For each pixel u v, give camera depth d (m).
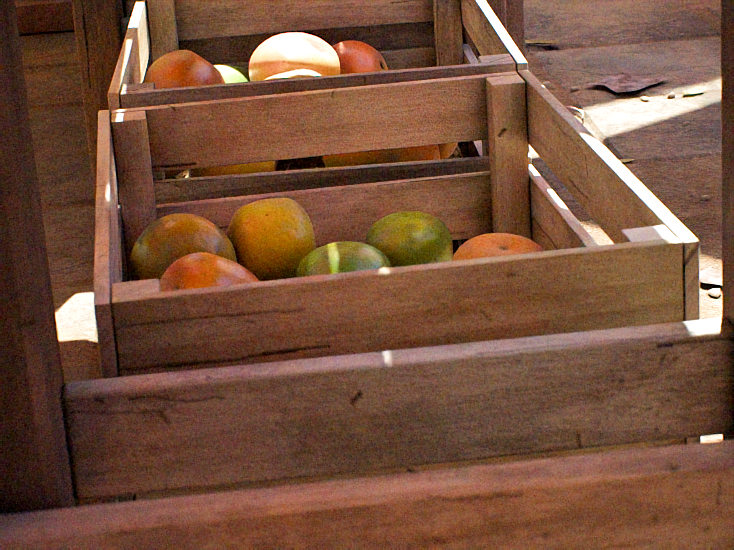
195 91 1.439
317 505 0.729
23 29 2.972
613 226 1.162
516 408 0.958
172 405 0.938
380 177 1.470
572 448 0.969
